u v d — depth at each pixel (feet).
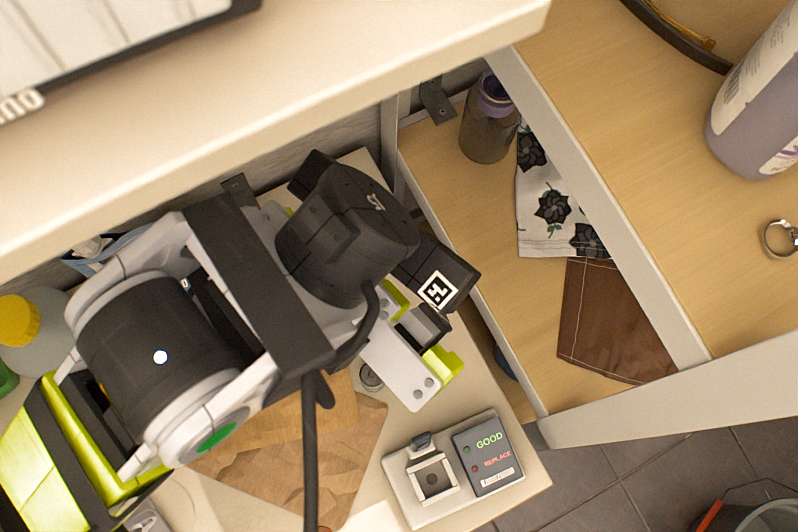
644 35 1.274
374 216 1.039
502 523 4.820
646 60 1.257
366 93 0.582
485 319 2.456
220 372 0.898
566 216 2.438
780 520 4.568
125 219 0.565
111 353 0.872
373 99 0.597
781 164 1.096
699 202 1.175
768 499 4.885
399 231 1.066
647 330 2.318
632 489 4.903
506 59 1.307
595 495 4.890
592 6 1.290
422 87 2.520
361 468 2.281
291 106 0.551
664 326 1.201
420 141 2.534
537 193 2.460
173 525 2.211
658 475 4.935
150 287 0.914
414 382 1.373
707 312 1.117
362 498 2.257
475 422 2.288
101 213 0.537
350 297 1.078
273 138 0.572
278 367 0.852
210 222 0.940
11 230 0.514
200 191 2.411
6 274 0.540
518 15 0.587
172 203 2.383
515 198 2.467
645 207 1.169
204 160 0.547
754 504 4.874
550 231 2.430
